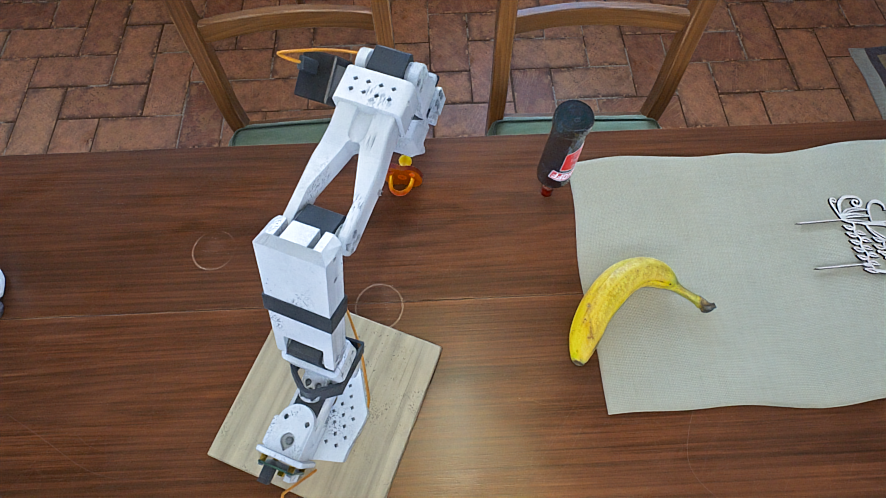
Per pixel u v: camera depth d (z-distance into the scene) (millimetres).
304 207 356
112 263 595
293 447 431
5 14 1818
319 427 456
